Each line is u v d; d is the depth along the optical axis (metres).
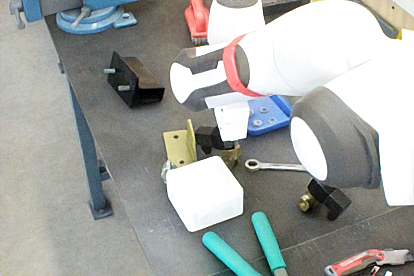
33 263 2.305
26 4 1.643
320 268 1.105
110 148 1.360
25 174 2.664
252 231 1.175
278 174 1.285
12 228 2.437
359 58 0.665
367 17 0.681
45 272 2.273
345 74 0.650
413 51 0.642
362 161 0.600
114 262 2.303
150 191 1.261
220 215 1.183
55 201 2.541
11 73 3.234
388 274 0.969
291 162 1.310
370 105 0.606
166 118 1.429
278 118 1.412
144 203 1.237
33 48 3.404
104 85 1.531
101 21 1.718
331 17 0.674
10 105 3.029
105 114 1.448
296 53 0.709
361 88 0.619
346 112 0.604
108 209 2.484
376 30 0.684
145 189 1.266
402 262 1.089
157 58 1.610
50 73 3.216
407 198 0.590
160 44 1.658
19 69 3.258
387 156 0.579
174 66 0.995
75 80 1.552
